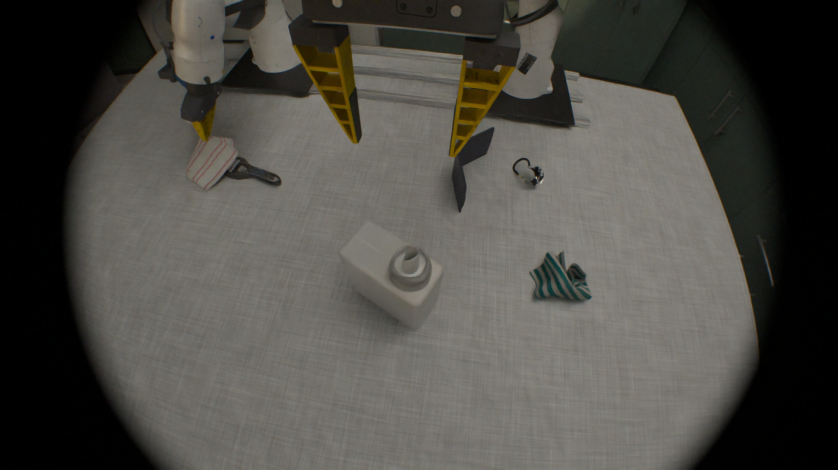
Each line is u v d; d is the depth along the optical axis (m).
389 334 0.563
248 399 0.497
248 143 0.791
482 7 0.156
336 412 0.495
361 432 0.482
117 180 0.723
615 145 0.831
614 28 1.532
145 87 0.923
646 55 1.621
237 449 0.456
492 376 0.532
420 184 0.739
